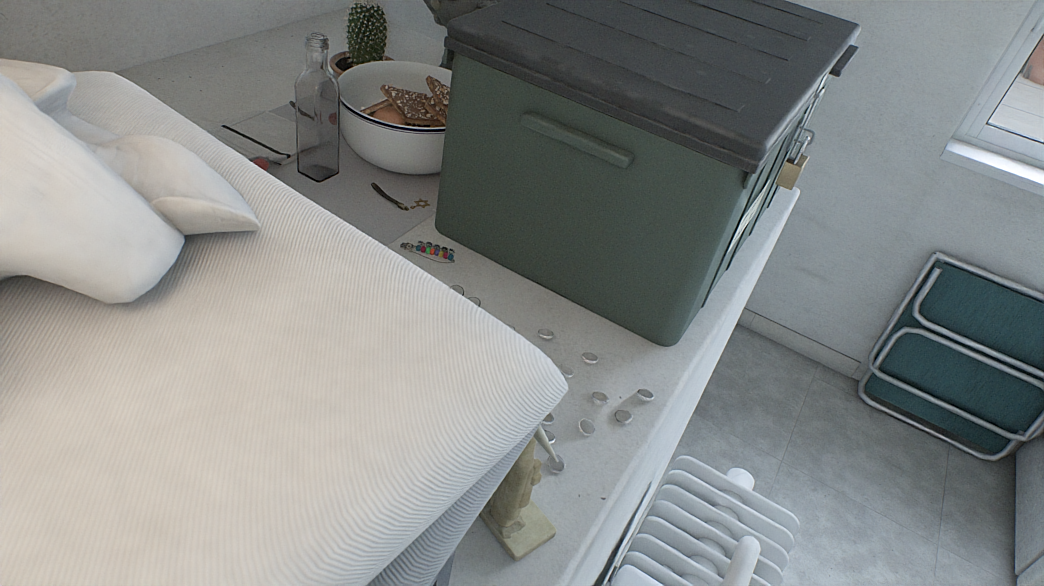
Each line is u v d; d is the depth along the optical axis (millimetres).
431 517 318
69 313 312
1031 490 2093
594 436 772
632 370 862
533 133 844
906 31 1951
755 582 1153
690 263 819
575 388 822
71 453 260
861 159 2165
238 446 273
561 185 859
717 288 1023
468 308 370
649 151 778
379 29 1159
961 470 2269
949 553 2012
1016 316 2116
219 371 299
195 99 1183
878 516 2069
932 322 2229
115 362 294
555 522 681
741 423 2261
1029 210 2006
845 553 1951
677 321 872
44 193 267
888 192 2171
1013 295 2100
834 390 2458
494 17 856
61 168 273
